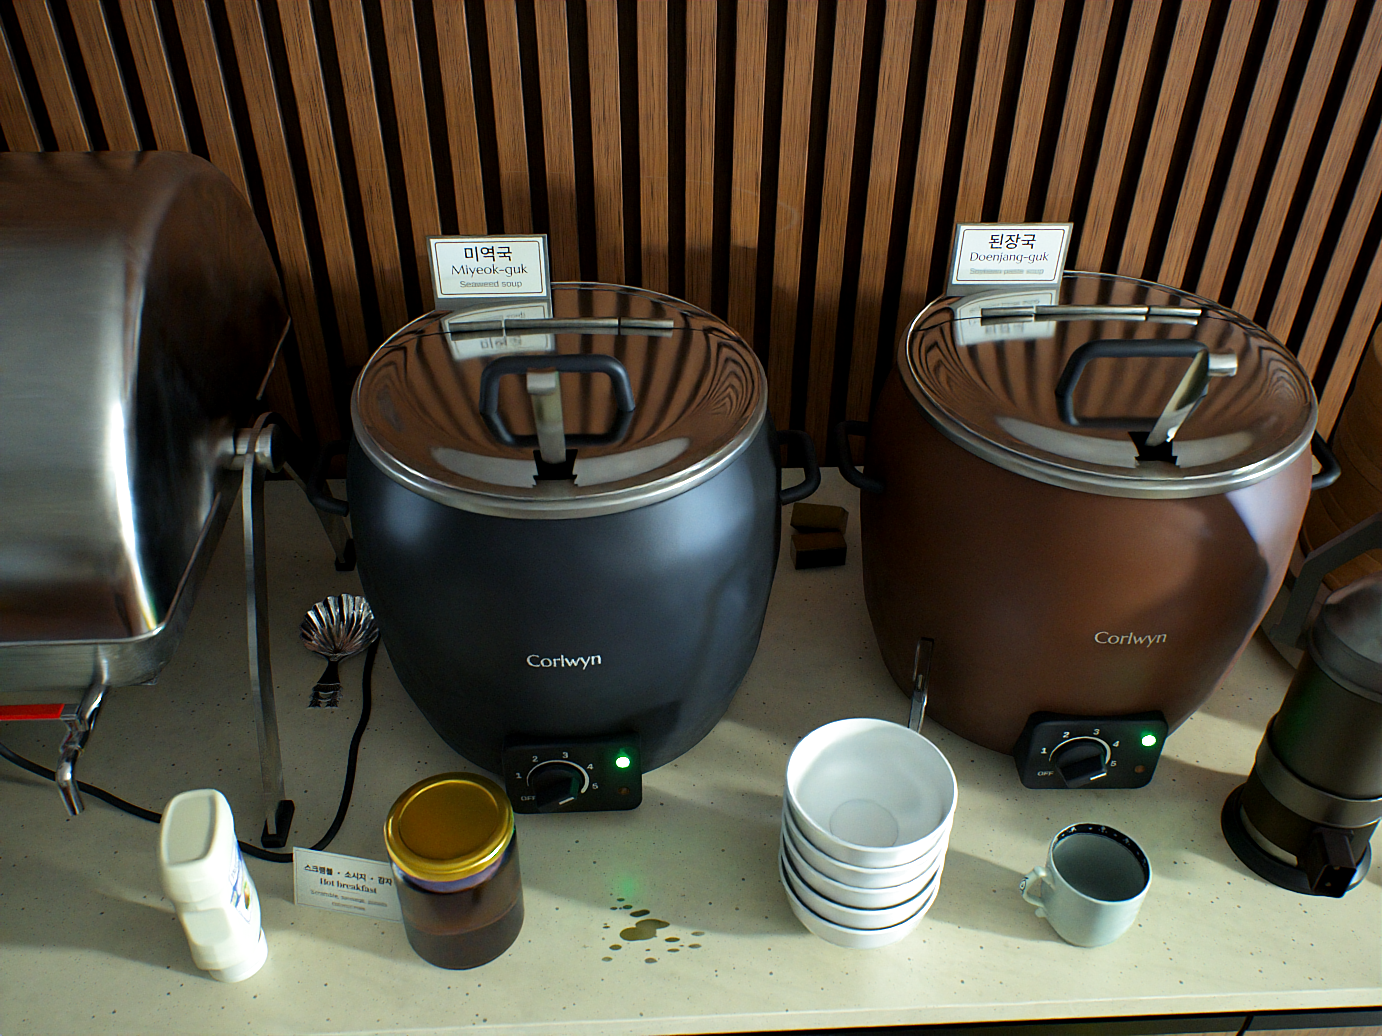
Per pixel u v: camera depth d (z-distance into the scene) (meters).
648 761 0.989
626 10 1.087
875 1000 0.872
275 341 1.065
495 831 0.837
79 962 0.892
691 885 0.946
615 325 0.952
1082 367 0.870
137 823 0.988
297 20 1.063
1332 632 0.842
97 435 0.745
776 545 0.967
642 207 1.181
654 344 0.936
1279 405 0.893
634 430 0.853
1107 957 0.900
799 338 1.296
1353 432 1.042
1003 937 0.913
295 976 0.884
